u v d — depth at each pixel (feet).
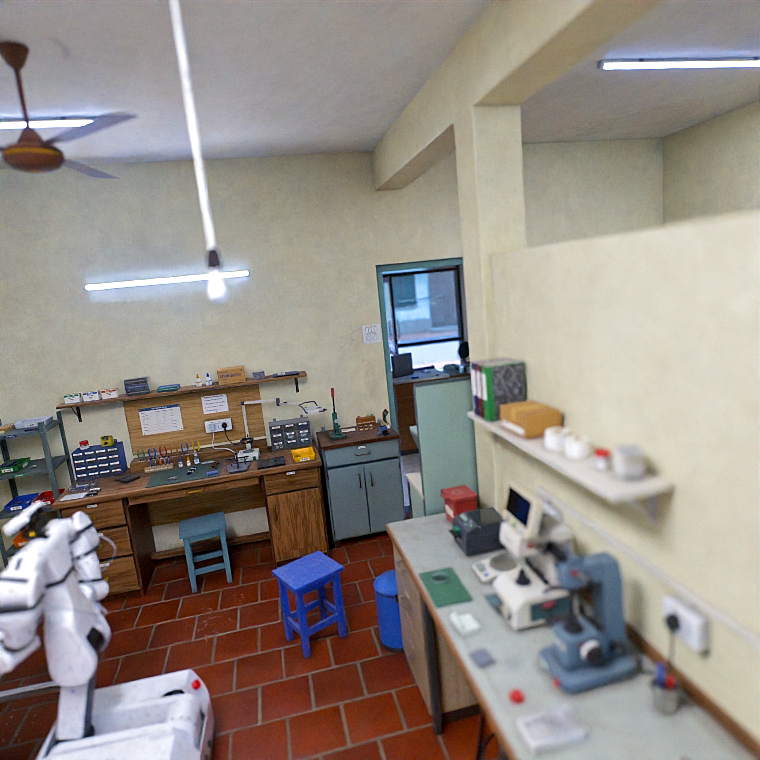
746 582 4.274
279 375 13.777
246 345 13.995
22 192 12.357
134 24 6.471
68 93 8.332
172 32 6.753
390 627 9.827
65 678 6.630
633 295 5.117
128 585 12.446
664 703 4.848
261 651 10.291
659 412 4.983
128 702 7.586
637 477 5.044
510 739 4.774
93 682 7.125
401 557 8.229
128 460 13.791
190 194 13.143
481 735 6.989
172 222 13.151
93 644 6.892
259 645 10.480
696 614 4.775
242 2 6.217
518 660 5.723
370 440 13.596
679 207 15.433
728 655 4.558
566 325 6.317
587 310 5.871
